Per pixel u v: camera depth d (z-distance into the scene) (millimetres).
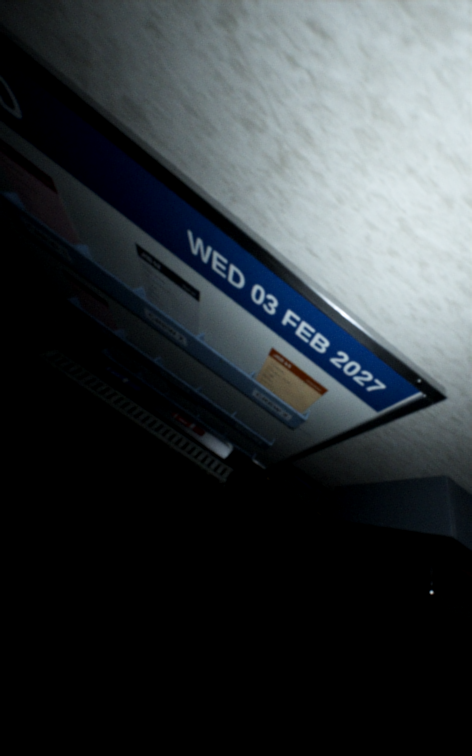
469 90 97
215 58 126
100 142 181
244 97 132
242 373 306
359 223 149
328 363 238
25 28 159
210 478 894
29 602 789
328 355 230
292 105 125
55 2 141
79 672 764
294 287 187
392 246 150
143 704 791
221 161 161
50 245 303
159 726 783
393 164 123
